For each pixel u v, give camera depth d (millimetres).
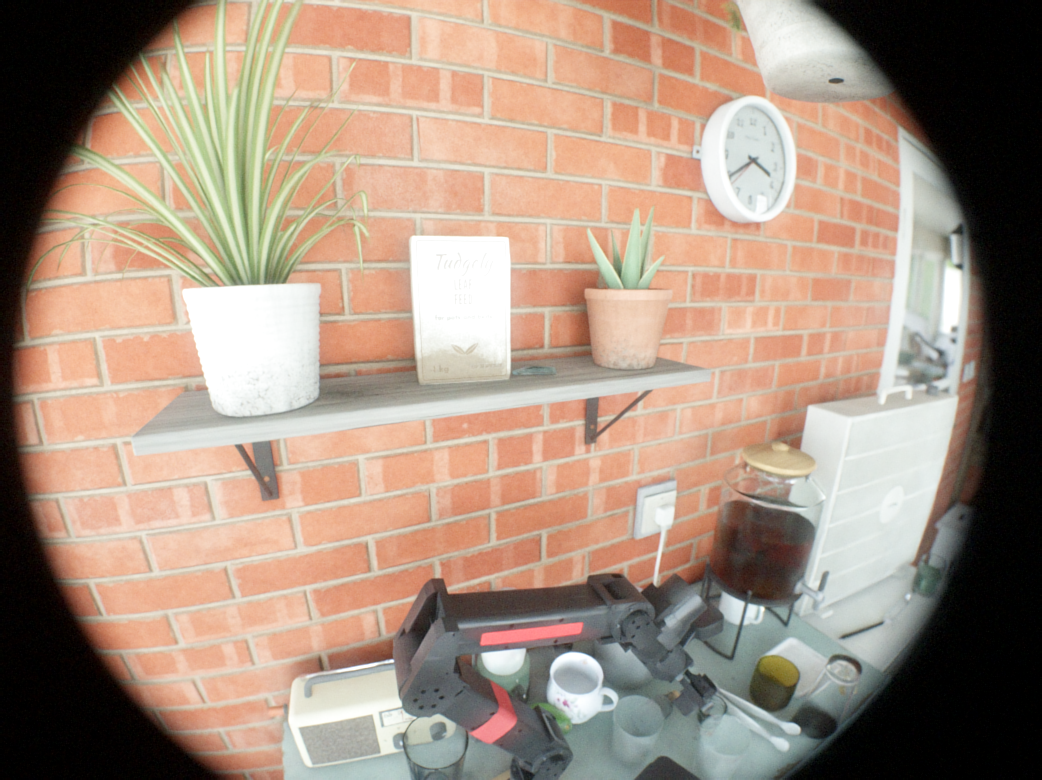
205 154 331
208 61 394
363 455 635
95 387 475
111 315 465
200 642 591
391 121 547
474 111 585
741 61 754
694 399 883
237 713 633
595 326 631
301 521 615
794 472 707
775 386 989
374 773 585
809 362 1028
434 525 707
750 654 796
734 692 713
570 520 819
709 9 699
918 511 953
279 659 645
